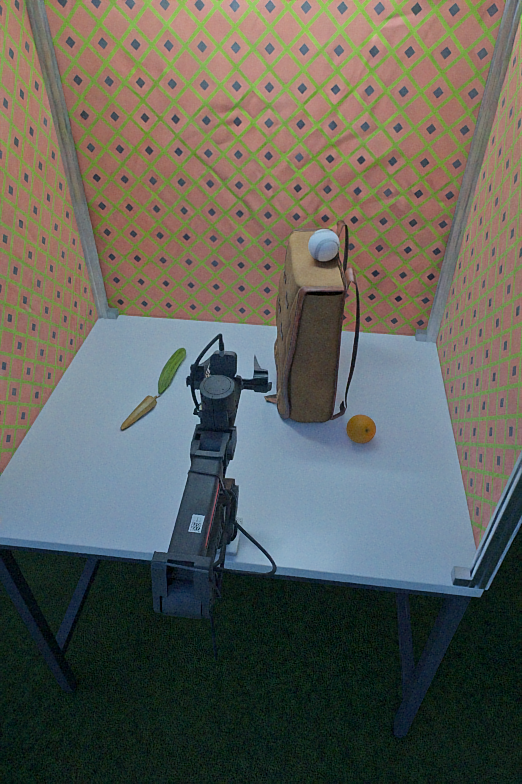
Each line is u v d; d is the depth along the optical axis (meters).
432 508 1.212
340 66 1.261
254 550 1.131
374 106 1.306
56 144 1.413
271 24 1.225
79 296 1.617
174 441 1.361
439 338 1.630
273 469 1.294
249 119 1.356
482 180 1.316
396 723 1.593
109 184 1.506
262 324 1.741
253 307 1.705
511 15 1.148
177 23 1.246
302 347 1.267
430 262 1.541
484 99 1.249
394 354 1.631
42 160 1.351
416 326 1.679
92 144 1.442
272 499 1.228
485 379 1.165
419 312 1.647
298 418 1.390
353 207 1.466
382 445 1.354
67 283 1.534
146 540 1.148
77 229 1.569
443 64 1.236
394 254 1.538
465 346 1.341
